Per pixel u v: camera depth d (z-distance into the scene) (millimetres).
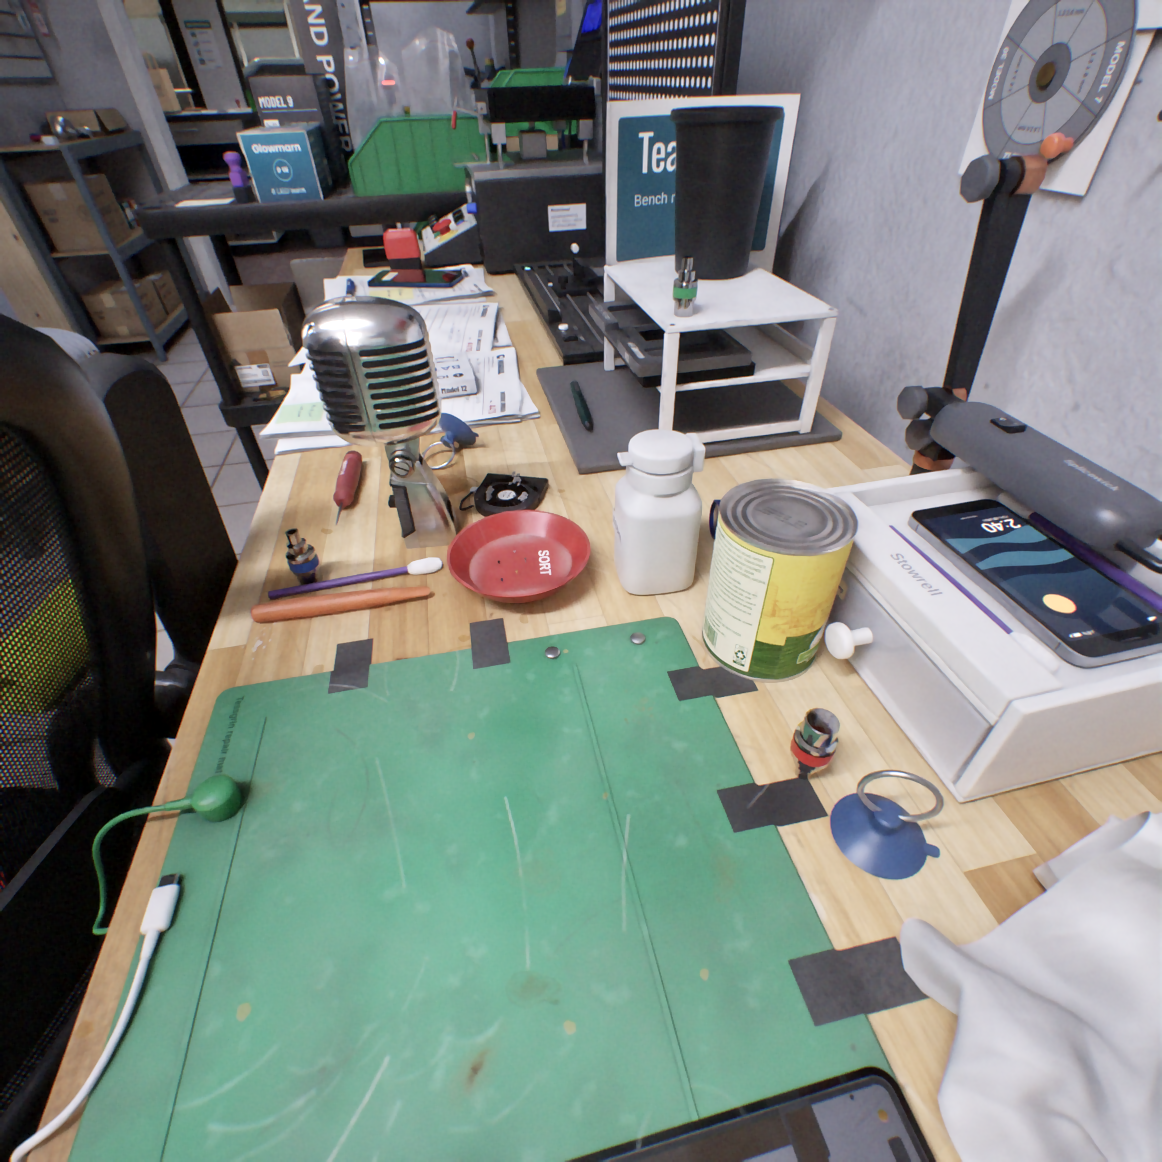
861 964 260
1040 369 495
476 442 639
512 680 382
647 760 335
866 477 567
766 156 566
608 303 689
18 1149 219
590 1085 228
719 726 351
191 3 5374
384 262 1234
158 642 1545
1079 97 423
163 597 440
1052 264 472
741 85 874
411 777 331
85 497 324
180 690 524
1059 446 378
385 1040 241
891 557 349
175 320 3280
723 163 553
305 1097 228
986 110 494
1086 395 462
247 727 359
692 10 665
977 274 416
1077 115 427
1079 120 426
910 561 346
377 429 418
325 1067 234
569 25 1347
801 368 586
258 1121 223
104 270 3229
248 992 254
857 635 358
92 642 402
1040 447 377
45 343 261
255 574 477
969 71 515
